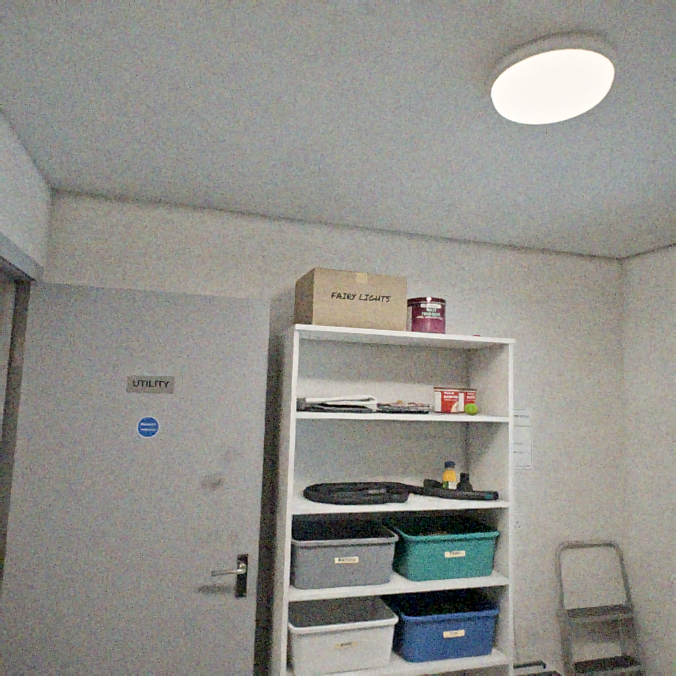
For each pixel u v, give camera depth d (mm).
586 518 2561
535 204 2025
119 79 1285
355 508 1880
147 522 1829
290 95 1331
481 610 2141
